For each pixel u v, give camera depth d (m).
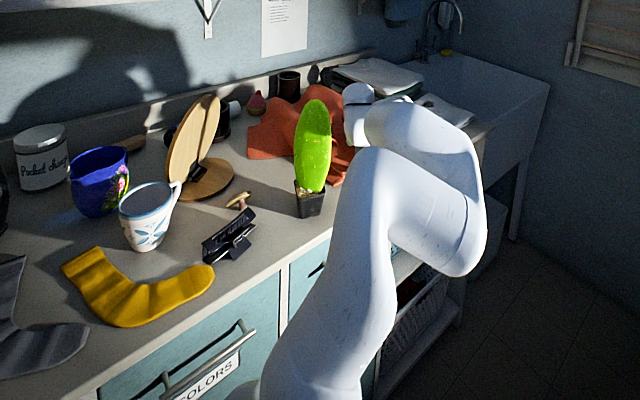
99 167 0.814
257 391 0.399
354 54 1.574
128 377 0.563
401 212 0.383
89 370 0.512
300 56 1.419
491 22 1.913
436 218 0.388
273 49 1.329
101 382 0.511
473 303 1.547
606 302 1.589
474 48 2.002
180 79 1.127
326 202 0.849
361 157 0.405
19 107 0.882
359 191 0.370
